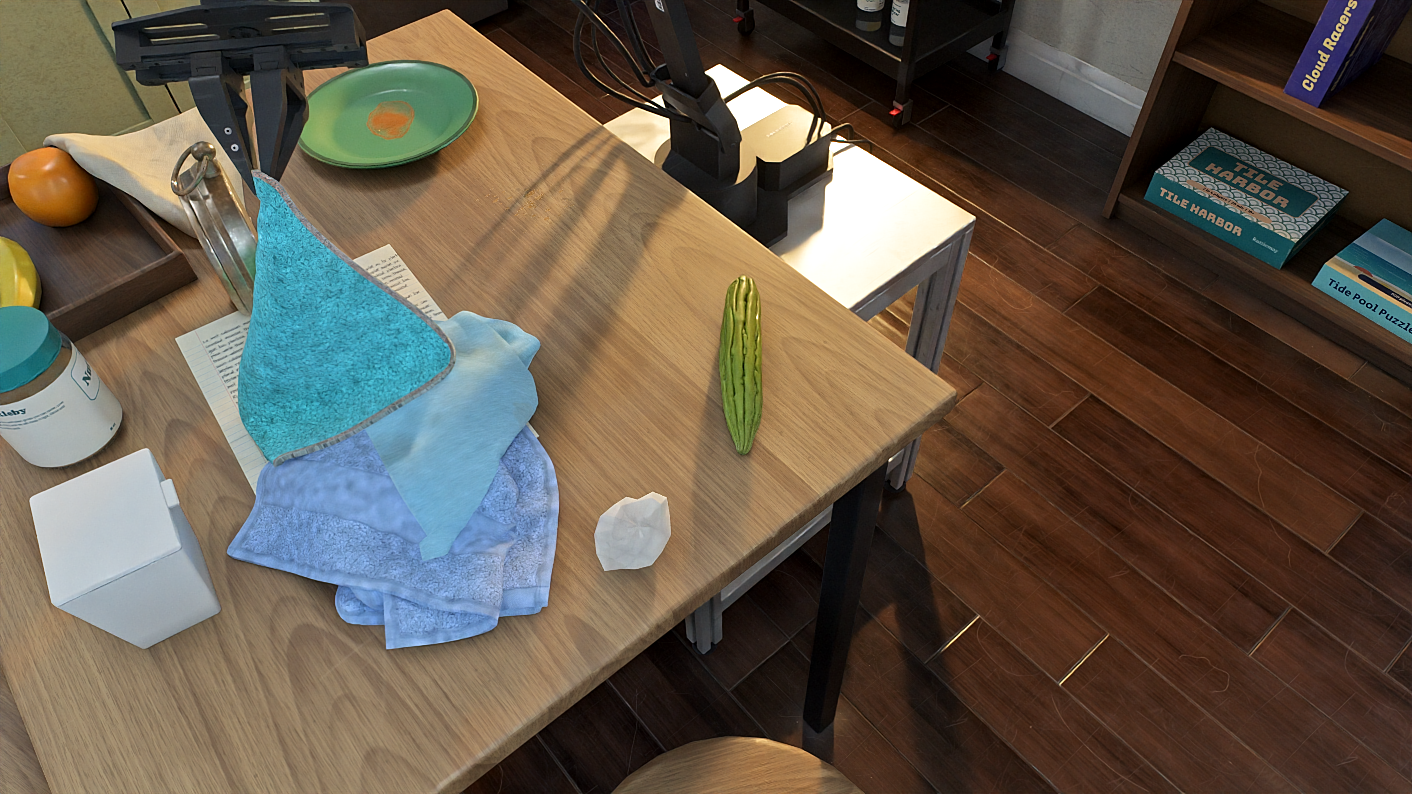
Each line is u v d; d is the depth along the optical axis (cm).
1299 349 184.6
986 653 147.2
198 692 66.2
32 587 71.6
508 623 69.0
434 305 89.3
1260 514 161.7
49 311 89.2
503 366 80.4
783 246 118.0
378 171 102.1
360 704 65.4
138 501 64.2
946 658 146.8
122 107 207.1
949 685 144.1
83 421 76.3
